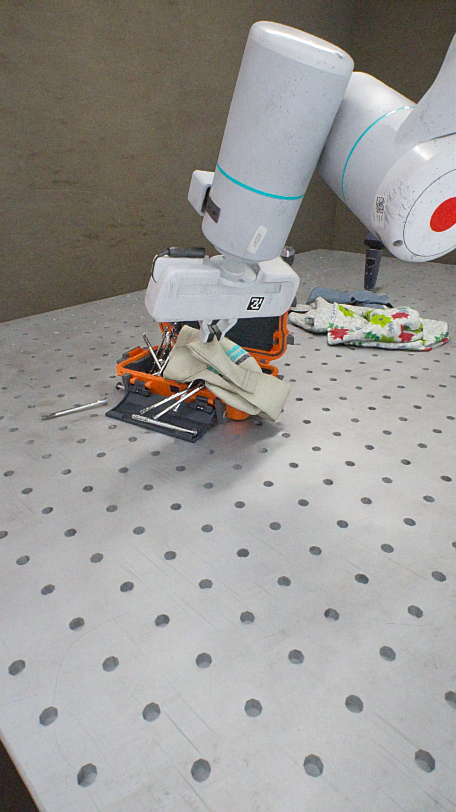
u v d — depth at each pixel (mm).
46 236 1211
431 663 342
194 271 511
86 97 1171
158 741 298
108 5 1139
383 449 596
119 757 290
